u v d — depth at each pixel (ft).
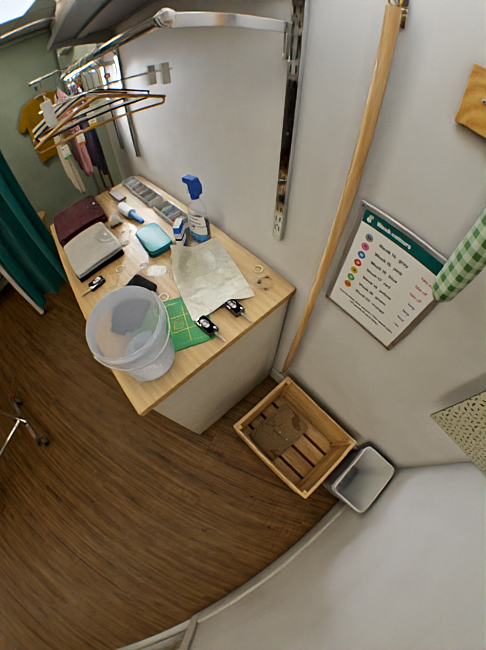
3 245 3.577
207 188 2.678
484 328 1.132
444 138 0.747
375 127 0.929
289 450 4.231
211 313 2.437
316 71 0.947
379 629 0.740
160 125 2.457
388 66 0.613
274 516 3.622
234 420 4.545
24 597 1.684
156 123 2.484
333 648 0.771
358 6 0.464
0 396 4.354
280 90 1.206
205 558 3.157
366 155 1.070
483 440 1.172
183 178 2.259
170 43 1.335
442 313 1.375
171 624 2.248
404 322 1.675
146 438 4.291
